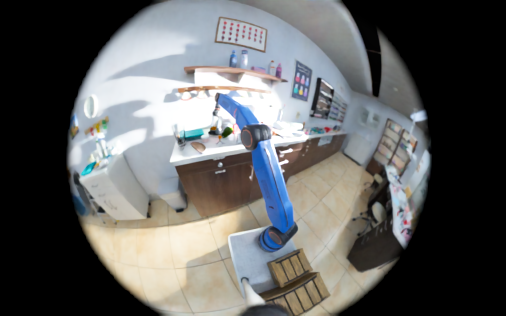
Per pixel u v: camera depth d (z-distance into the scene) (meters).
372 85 0.852
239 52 0.671
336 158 2.561
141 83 0.425
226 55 0.649
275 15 0.425
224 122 0.993
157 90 0.550
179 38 0.363
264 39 0.640
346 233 0.770
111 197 0.361
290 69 0.969
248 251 0.596
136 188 0.717
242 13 0.368
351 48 0.430
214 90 0.804
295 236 0.896
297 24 0.498
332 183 1.649
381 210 0.502
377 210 0.540
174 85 0.609
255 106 1.081
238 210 1.182
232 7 0.285
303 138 0.980
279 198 0.430
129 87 0.365
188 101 0.749
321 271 0.460
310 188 1.549
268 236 0.524
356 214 0.976
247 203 1.282
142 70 0.364
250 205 1.259
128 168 0.641
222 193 0.872
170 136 0.823
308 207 1.235
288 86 1.103
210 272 0.519
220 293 0.339
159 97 0.592
